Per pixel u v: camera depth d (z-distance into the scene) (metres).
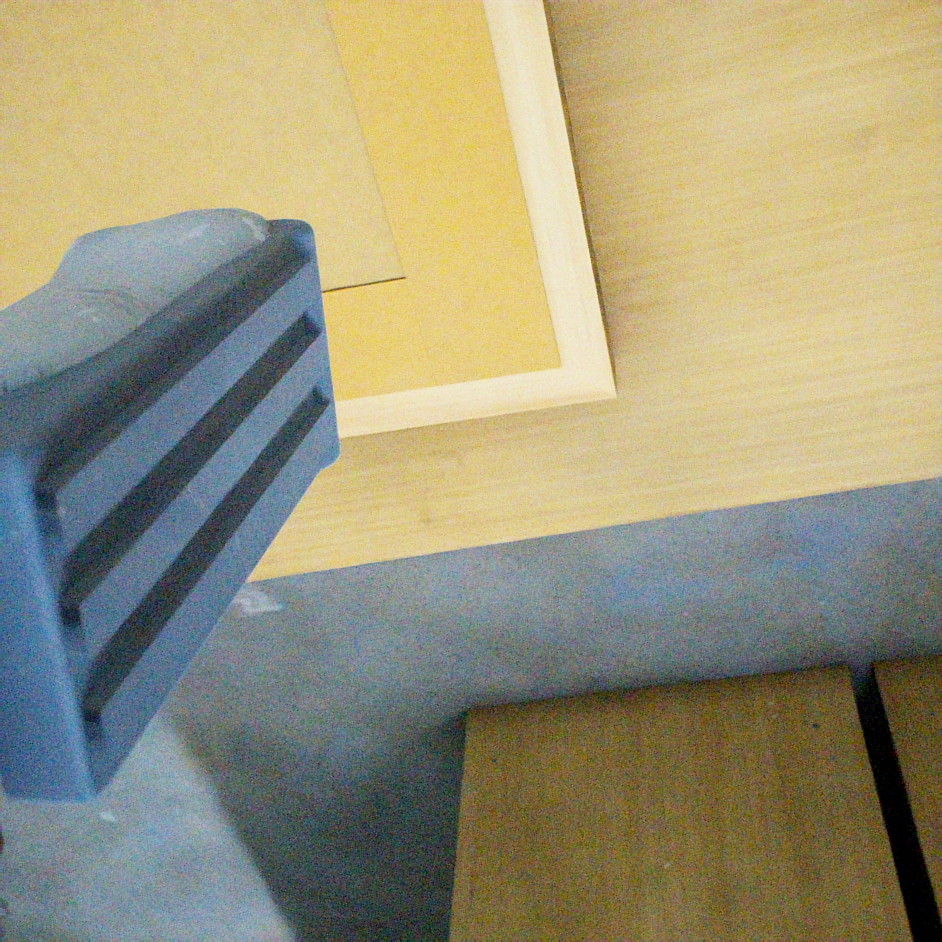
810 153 0.225
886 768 1.698
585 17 0.213
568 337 0.236
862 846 1.393
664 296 0.245
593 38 0.215
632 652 1.600
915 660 1.562
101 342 0.054
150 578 0.052
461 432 0.268
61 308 0.057
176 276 0.062
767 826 1.439
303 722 1.727
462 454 0.272
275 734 1.747
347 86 0.210
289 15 0.203
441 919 1.991
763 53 0.215
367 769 1.780
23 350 0.051
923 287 0.240
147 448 0.052
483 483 0.277
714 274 0.241
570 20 0.214
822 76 0.217
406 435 0.270
